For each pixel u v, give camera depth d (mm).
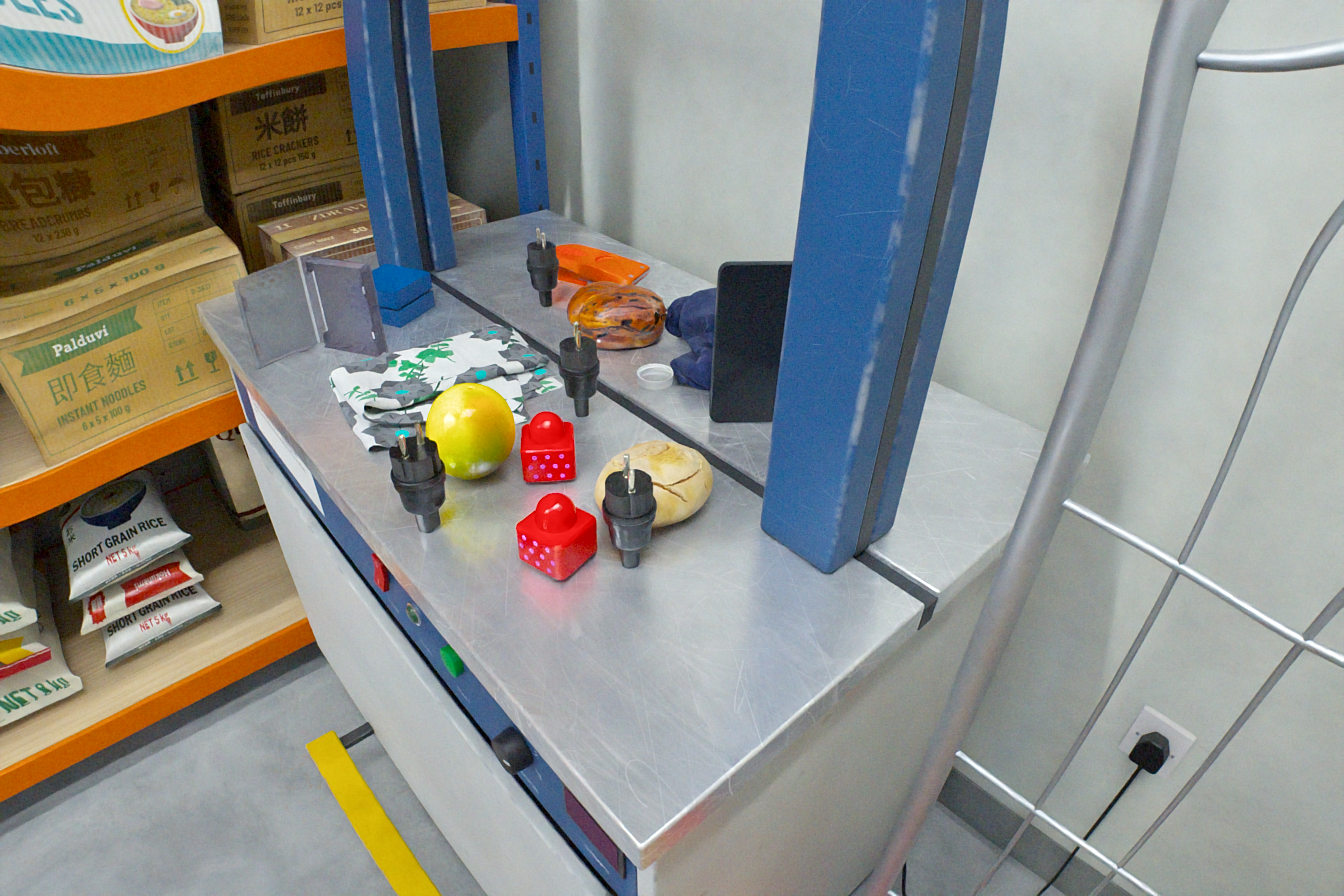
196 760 1248
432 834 1186
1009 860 1155
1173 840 901
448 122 1640
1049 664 983
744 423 762
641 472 561
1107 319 379
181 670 1247
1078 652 941
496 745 578
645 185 1231
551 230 1206
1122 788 923
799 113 957
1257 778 783
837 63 413
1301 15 542
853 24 395
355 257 1100
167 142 1106
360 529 646
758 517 643
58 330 871
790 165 999
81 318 888
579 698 492
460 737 681
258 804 1196
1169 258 689
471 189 1674
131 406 997
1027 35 704
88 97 773
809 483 560
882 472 567
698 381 800
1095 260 751
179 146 1125
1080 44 665
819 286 483
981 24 393
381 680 910
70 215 1043
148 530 1209
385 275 931
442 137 1686
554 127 1357
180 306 992
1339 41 272
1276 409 649
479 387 645
